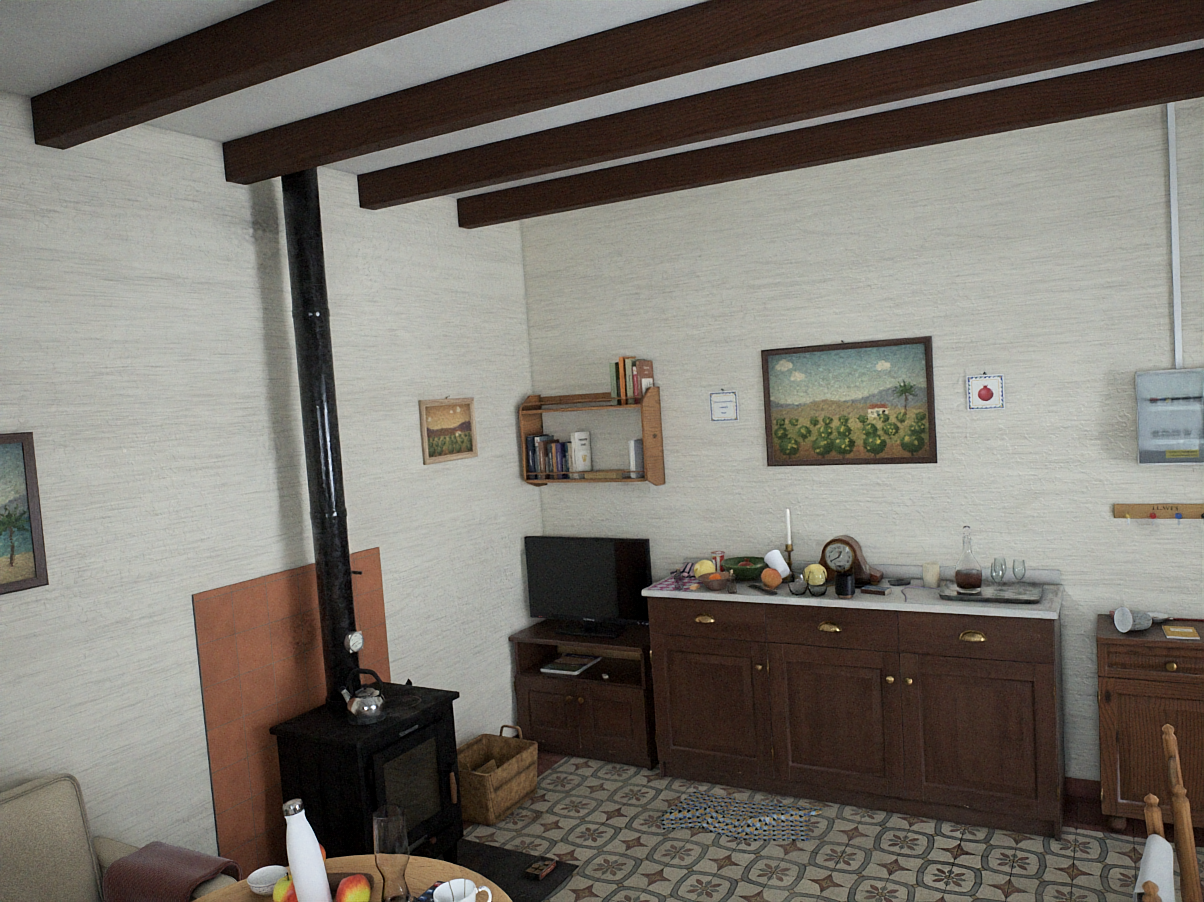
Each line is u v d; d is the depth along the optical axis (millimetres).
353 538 3808
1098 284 3638
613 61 2499
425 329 4245
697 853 3597
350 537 3794
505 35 2494
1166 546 3604
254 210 3408
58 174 2768
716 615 4086
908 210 3967
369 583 3866
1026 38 2601
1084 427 3709
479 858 3664
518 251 4931
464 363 4494
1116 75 3077
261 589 3376
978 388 3883
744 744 4077
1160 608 3633
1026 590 3712
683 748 4234
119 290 2932
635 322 4665
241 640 3292
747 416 4415
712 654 4120
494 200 4361
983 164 3804
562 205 4180
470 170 3589
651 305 4612
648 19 2437
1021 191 3743
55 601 2727
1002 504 3888
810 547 4320
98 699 2834
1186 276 3490
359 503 3844
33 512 2663
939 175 3892
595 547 4617
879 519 4149
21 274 2665
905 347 4018
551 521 5026
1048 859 3369
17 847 2370
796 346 4266
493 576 4654
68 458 2774
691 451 4576
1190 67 2972
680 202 4485
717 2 2340
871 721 3785
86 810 2789
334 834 3179
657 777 4330
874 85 2818
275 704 3417
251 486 3364
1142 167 3528
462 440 4453
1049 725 3448
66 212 2787
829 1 2203
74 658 2772
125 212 2957
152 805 2981
